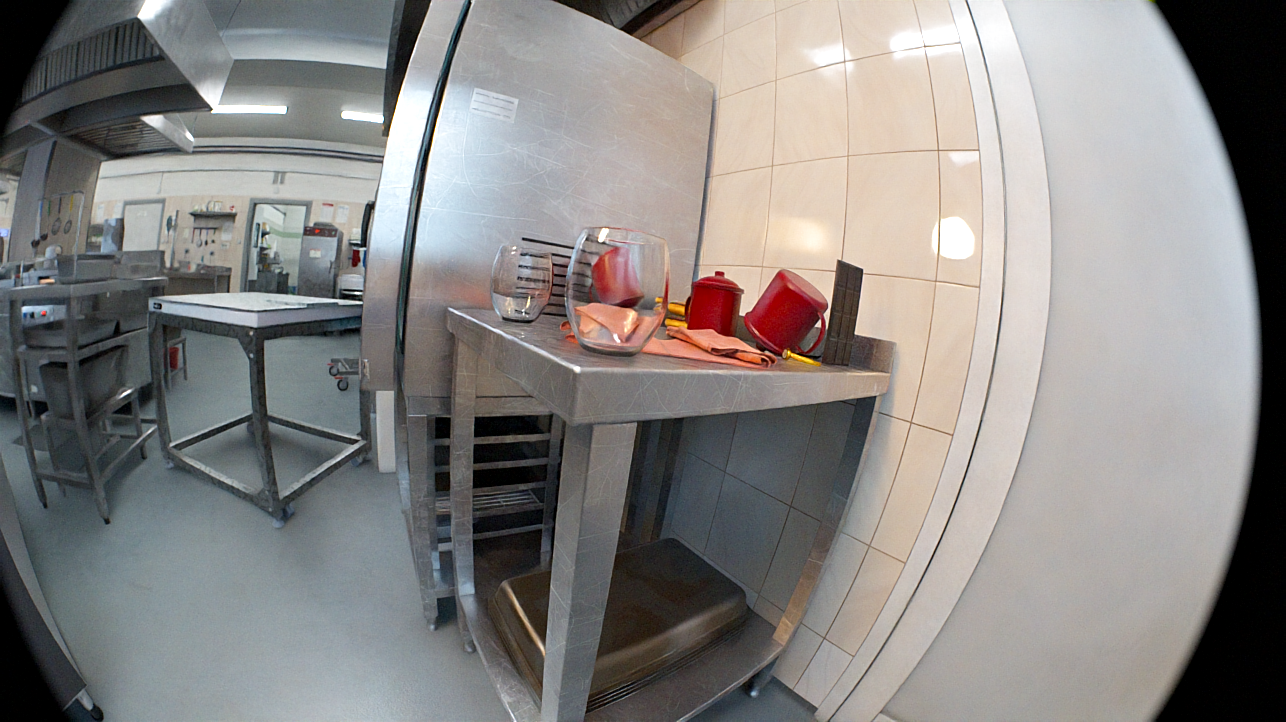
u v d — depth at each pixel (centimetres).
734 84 94.2
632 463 132.6
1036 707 21.0
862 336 64.5
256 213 428.5
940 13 40.6
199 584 59.0
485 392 80.7
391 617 83.5
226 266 408.2
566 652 30.1
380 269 64.4
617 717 50.1
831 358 57.6
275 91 272.2
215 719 27.0
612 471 28.3
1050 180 33.7
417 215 68.7
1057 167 31.7
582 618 30.1
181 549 65.6
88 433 49.1
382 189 61.0
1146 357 19.6
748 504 91.1
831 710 60.1
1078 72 19.6
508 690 52.8
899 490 59.8
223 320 87.1
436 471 86.9
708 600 70.8
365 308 64.2
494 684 54.4
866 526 64.7
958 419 51.3
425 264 68.6
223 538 81.8
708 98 97.1
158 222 308.1
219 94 138.8
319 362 331.9
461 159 67.4
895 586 56.7
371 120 405.1
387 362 68.6
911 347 59.8
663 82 87.9
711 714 68.3
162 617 39.6
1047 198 34.4
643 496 114.2
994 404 46.2
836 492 64.5
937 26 42.6
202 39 86.1
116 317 78.9
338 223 506.0
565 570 29.6
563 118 76.6
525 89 70.3
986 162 43.1
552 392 27.3
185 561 62.6
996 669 33.6
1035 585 33.3
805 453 79.0
